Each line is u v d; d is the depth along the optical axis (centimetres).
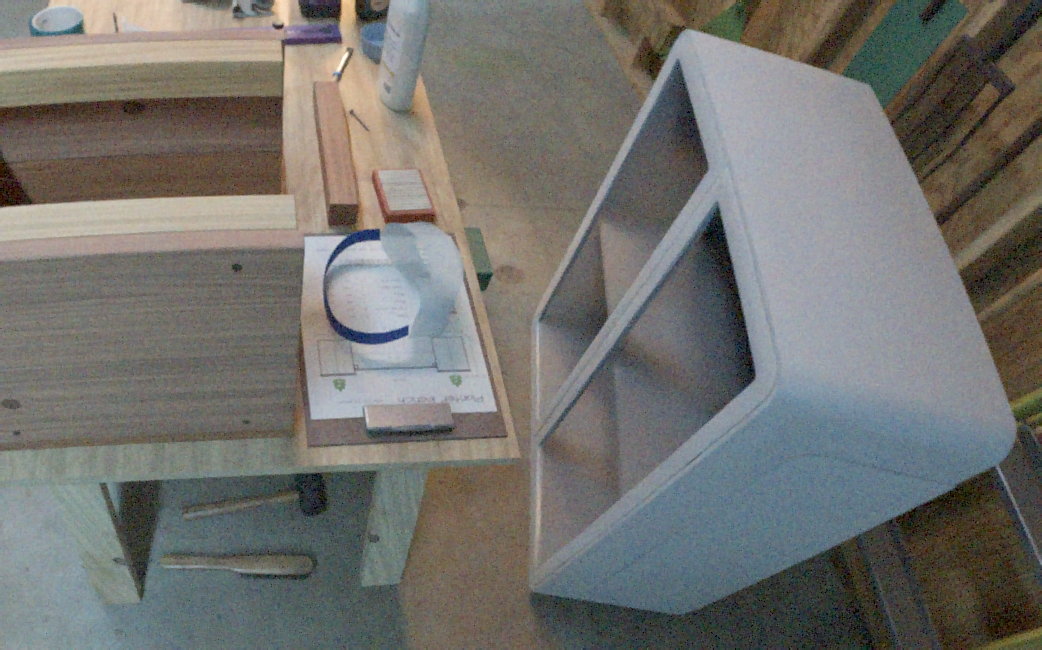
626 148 122.3
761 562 109.1
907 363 70.7
